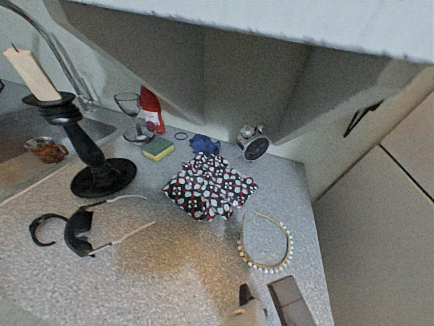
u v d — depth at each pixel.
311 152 0.570
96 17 0.174
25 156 0.651
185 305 0.255
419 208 0.305
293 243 0.358
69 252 0.288
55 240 0.295
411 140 0.359
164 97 0.337
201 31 0.404
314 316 0.266
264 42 0.397
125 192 0.400
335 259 0.482
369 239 0.390
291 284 0.159
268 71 0.438
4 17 0.573
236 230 0.363
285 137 0.385
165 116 0.663
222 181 0.469
